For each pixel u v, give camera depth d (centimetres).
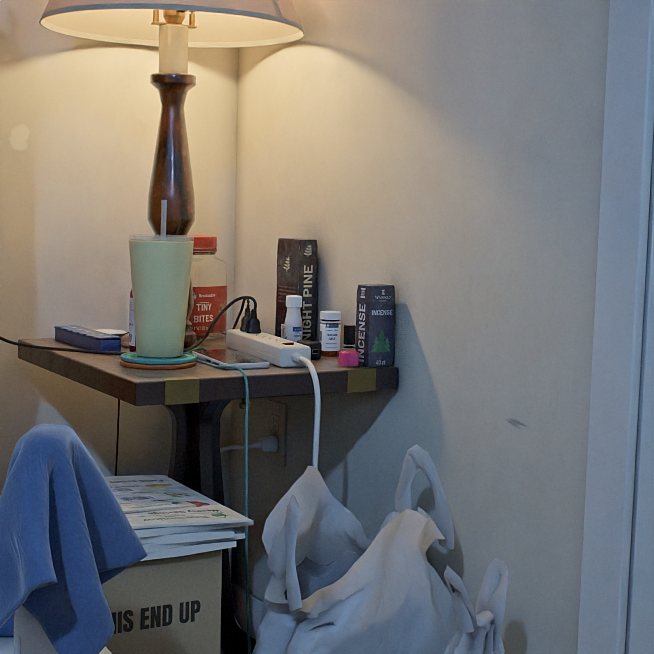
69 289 221.8
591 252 151.6
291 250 206.2
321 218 207.4
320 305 208.6
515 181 163.6
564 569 157.5
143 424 231.1
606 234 147.0
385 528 157.2
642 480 146.0
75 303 222.6
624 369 145.1
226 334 206.4
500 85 165.7
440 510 167.6
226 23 220.4
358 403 199.1
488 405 170.0
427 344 182.1
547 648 160.8
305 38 210.2
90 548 106.3
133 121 224.0
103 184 222.7
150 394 166.2
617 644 147.7
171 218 201.1
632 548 147.1
